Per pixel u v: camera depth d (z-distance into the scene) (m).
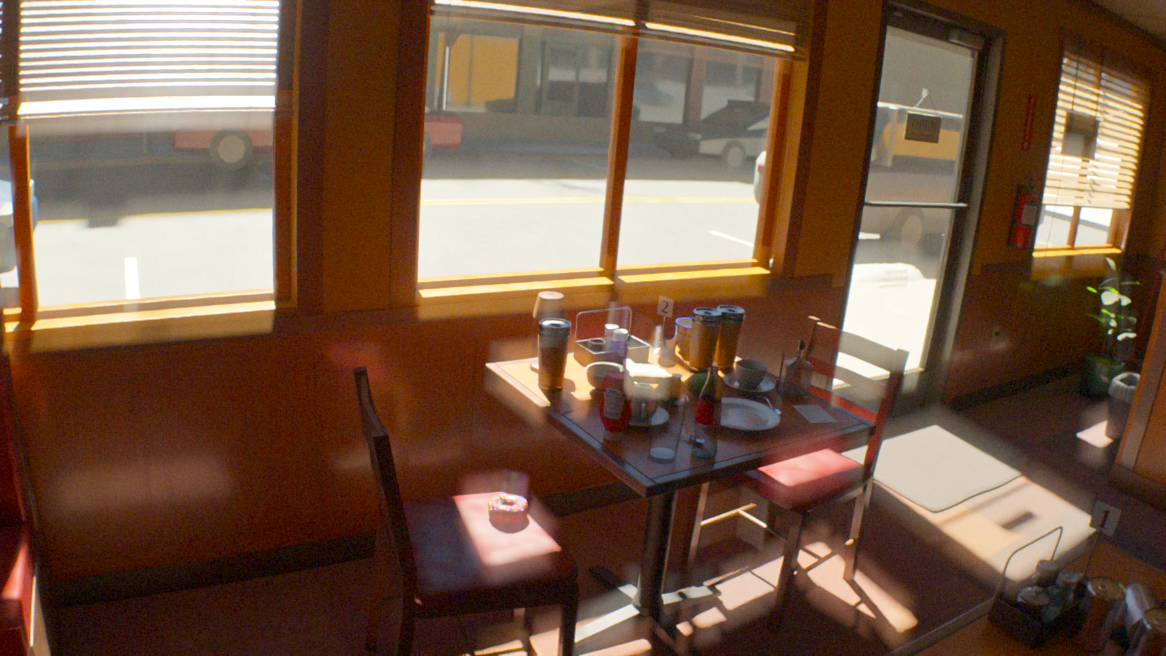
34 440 1.897
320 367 2.289
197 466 2.173
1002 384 4.437
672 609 2.383
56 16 1.650
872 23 3.036
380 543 2.029
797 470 2.411
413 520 1.969
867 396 3.854
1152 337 3.179
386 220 2.269
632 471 1.709
